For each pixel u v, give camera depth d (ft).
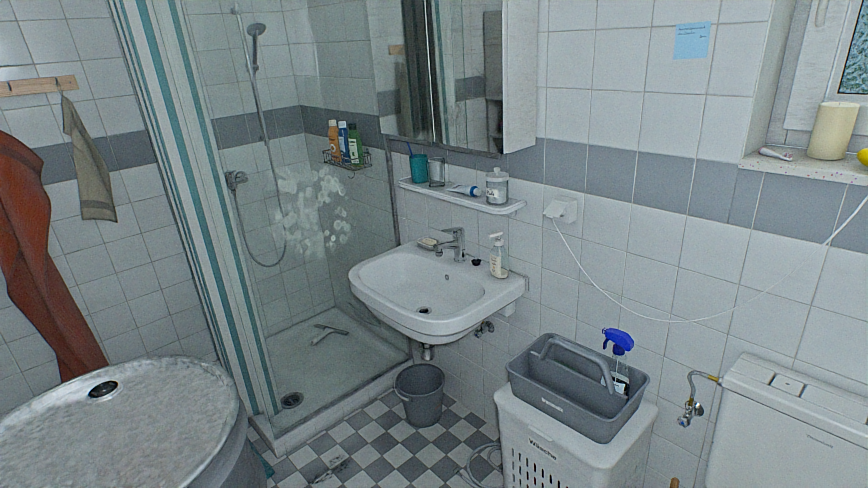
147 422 3.933
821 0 3.174
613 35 4.048
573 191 4.861
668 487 5.206
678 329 4.500
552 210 4.779
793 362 3.854
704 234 4.035
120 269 7.294
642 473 5.415
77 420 4.007
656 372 4.835
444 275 6.174
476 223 6.087
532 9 4.405
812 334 3.682
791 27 3.559
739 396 3.785
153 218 7.411
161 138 5.295
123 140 6.877
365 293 5.616
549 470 4.837
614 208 4.577
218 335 6.393
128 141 6.921
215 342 6.790
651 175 4.204
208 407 4.049
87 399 4.218
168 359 4.579
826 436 3.408
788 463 3.677
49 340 6.735
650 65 3.908
